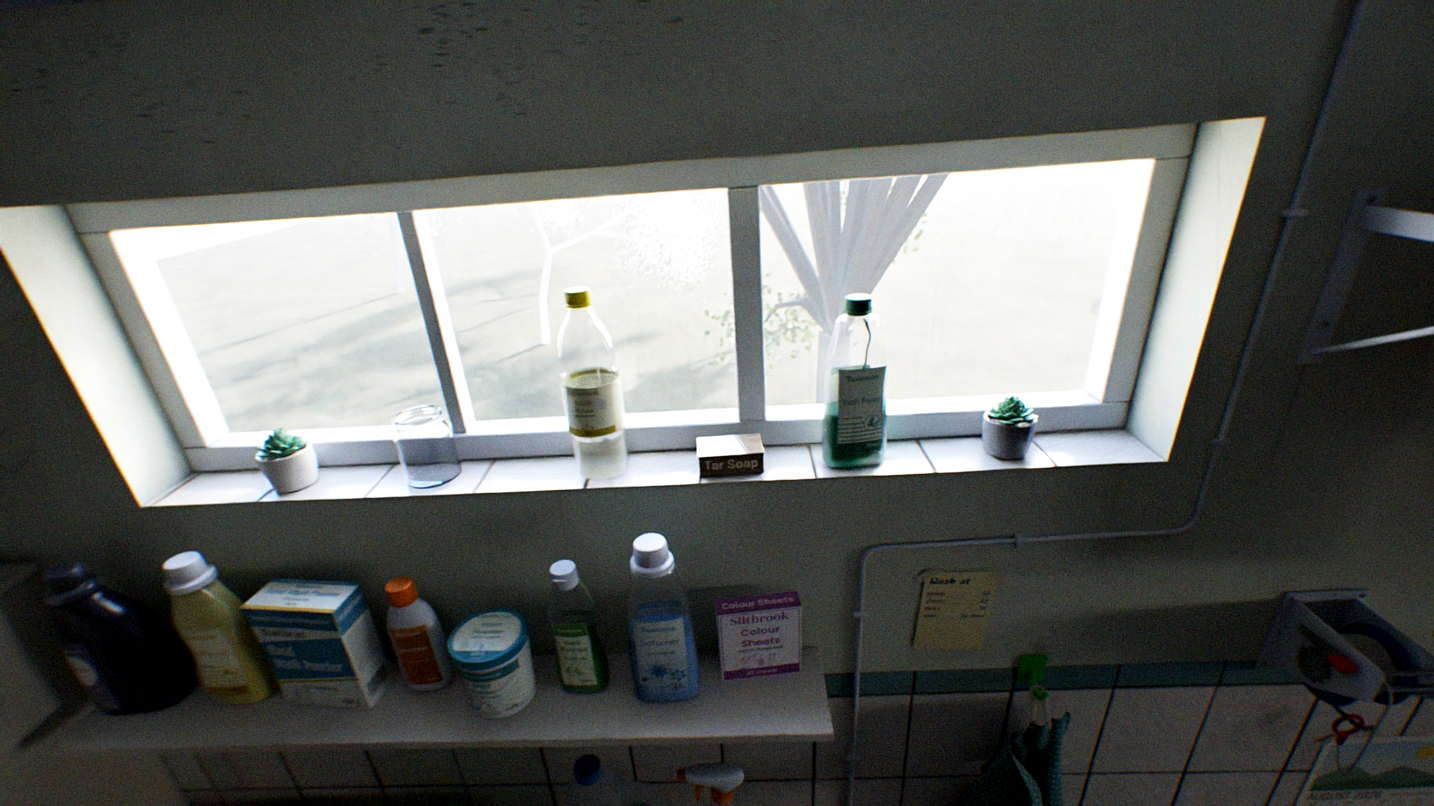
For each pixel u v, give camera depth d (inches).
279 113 27.54
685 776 38.70
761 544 36.38
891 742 43.07
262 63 26.74
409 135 27.73
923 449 36.50
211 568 36.05
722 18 25.51
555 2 25.45
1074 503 34.60
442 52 26.32
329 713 37.35
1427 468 33.05
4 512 37.17
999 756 40.43
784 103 26.74
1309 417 32.05
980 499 34.67
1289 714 40.81
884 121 26.91
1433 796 43.65
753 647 36.54
